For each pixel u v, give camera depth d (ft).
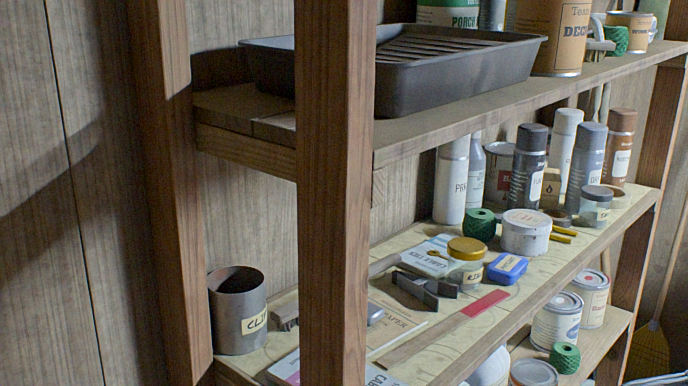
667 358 8.238
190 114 2.337
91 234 2.390
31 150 2.132
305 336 2.048
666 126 4.769
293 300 3.241
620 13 3.817
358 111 1.690
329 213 1.808
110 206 2.423
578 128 4.233
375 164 1.815
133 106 2.391
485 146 4.633
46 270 2.285
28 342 2.301
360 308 1.948
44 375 2.386
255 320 2.756
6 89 2.020
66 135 2.215
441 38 3.106
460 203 4.132
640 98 7.824
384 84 2.085
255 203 3.033
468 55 2.348
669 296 8.757
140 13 2.199
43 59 2.087
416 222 4.237
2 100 2.019
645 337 8.409
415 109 2.210
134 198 2.498
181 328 2.632
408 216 4.177
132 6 2.222
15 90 2.042
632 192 4.843
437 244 3.819
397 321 3.029
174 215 2.417
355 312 1.932
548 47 2.967
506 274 3.383
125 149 2.411
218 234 2.897
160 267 2.612
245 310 2.707
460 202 4.129
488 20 3.564
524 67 2.793
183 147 2.351
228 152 2.273
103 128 2.318
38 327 2.317
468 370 2.732
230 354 2.775
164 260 2.572
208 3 2.535
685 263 8.489
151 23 2.169
